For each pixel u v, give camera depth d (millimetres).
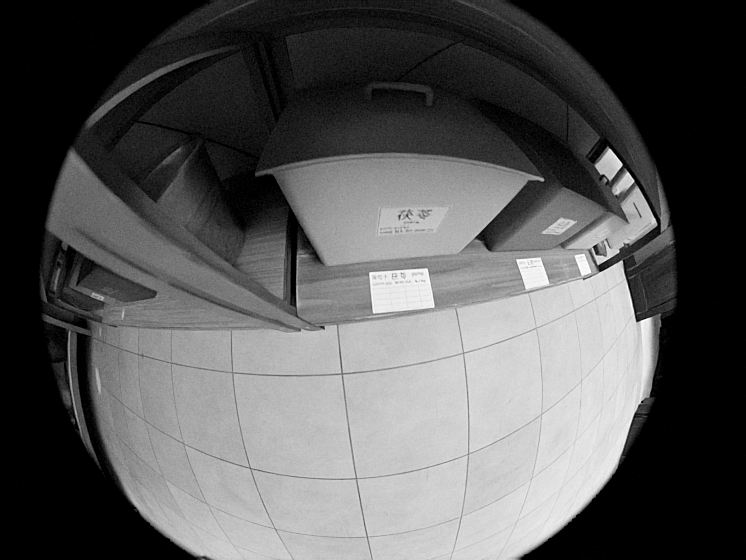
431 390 383
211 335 431
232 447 321
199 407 355
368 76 249
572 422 266
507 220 299
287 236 419
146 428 279
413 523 226
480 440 322
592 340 365
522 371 376
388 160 144
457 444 326
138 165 236
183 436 307
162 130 201
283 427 356
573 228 257
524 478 229
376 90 209
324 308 353
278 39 128
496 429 327
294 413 370
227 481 268
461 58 172
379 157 141
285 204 442
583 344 369
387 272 373
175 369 388
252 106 269
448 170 161
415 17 77
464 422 347
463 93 264
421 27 116
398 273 372
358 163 152
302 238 405
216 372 396
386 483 297
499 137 165
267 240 407
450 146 144
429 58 188
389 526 227
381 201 208
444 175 168
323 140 146
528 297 447
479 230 283
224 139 325
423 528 211
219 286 116
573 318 409
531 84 159
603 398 248
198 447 302
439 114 175
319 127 157
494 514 183
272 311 204
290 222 444
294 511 250
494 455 295
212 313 351
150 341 412
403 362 409
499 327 424
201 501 197
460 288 360
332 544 188
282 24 85
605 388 264
